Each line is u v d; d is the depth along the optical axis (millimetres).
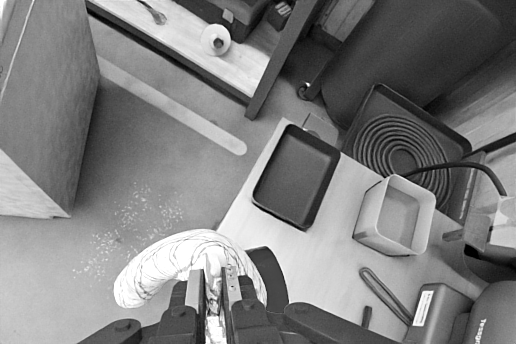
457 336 507
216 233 258
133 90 1482
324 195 566
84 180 1319
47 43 802
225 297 135
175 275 231
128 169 1375
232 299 133
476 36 907
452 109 1398
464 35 915
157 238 1324
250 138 1560
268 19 1568
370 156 923
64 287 1192
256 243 543
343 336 106
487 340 430
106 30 1535
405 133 977
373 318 556
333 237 581
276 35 1571
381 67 1147
